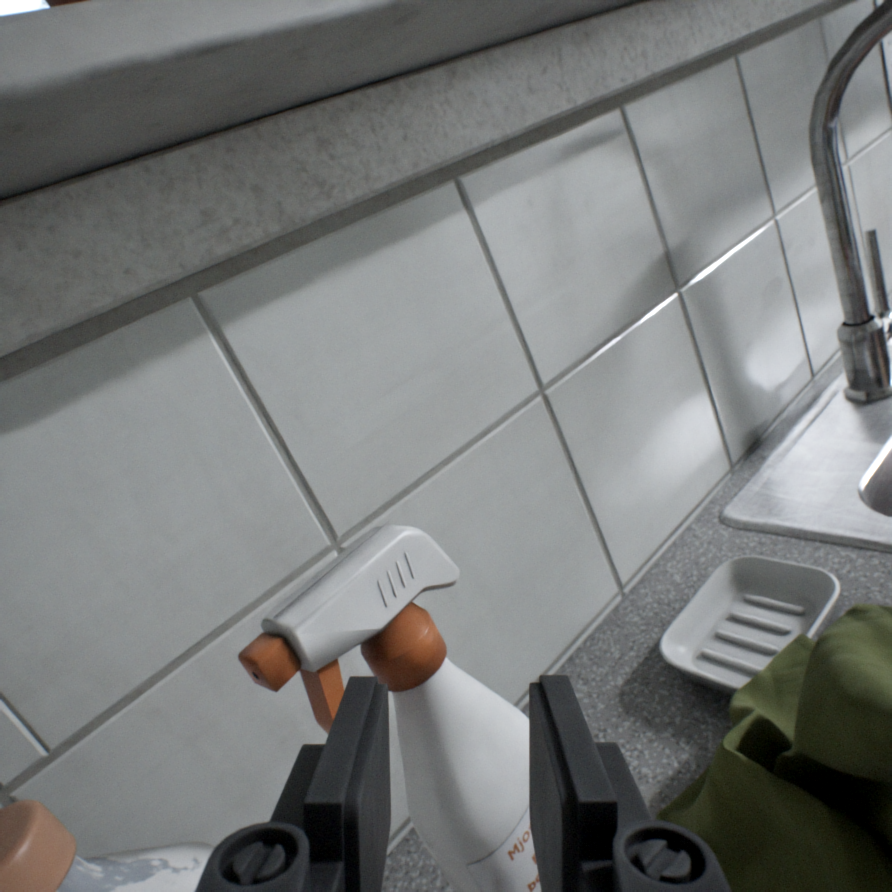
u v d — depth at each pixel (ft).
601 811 0.265
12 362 0.966
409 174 1.337
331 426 1.277
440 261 1.415
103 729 1.054
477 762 0.903
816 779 1.022
